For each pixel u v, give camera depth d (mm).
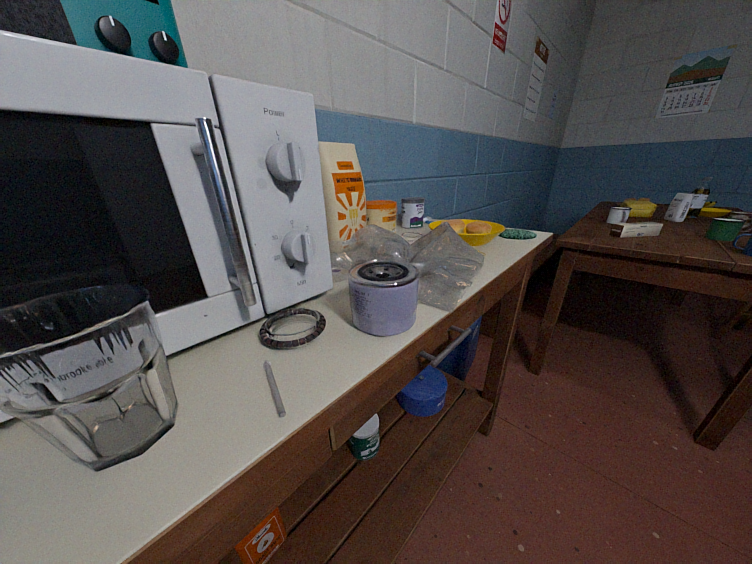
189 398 238
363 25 751
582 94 2523
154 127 218
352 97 789
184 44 496
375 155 917
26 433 209
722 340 1672
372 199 965
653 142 2324
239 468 181
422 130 1063
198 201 254
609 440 1086
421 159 1110
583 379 1396
